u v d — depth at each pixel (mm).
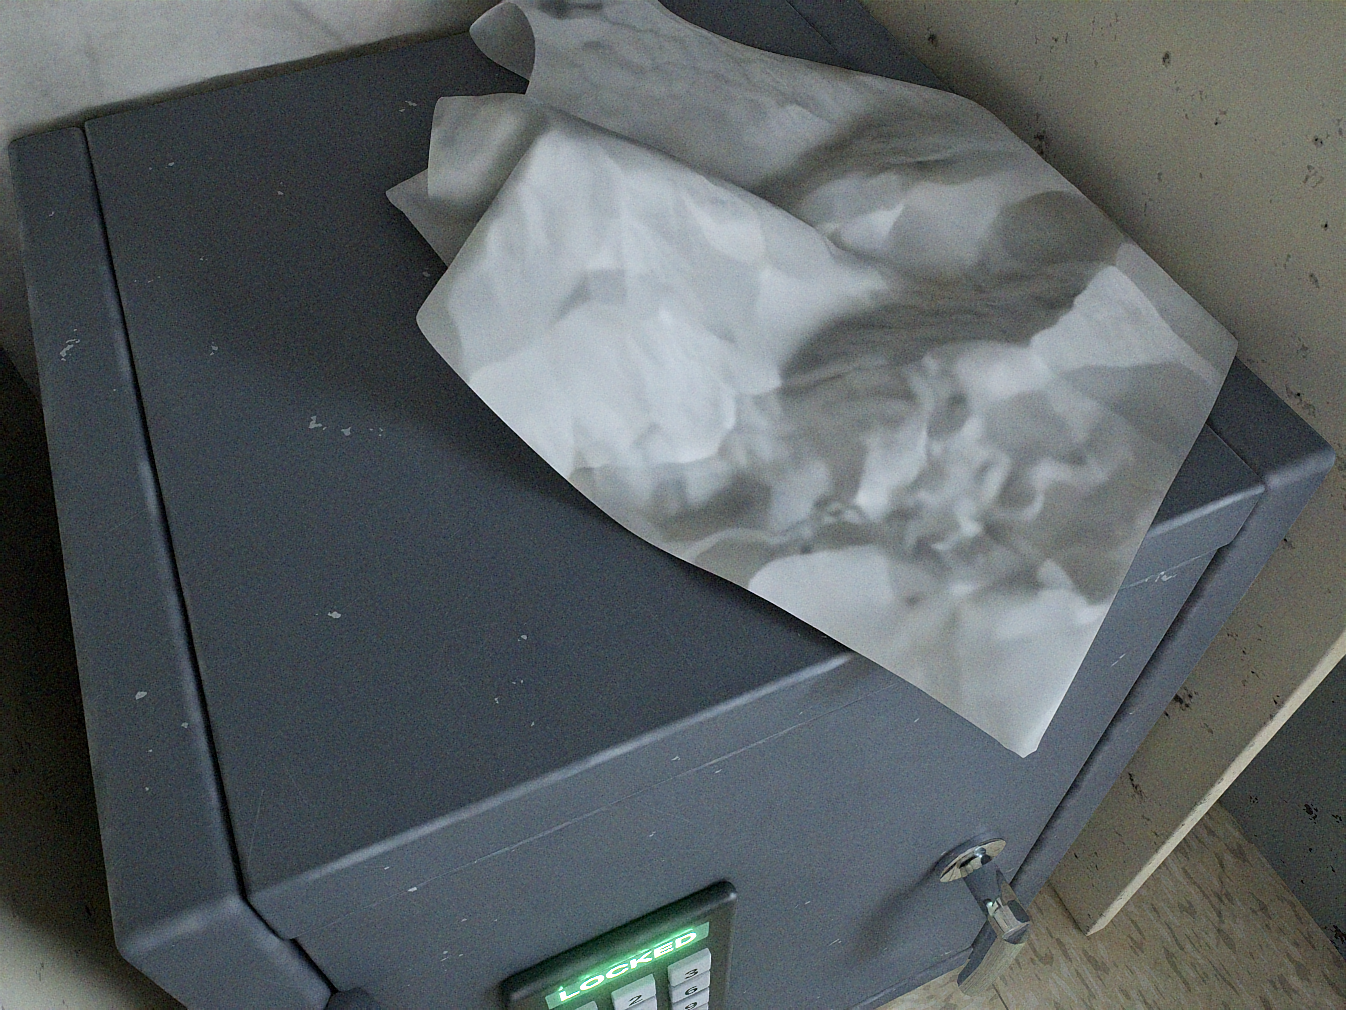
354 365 430
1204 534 399
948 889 638
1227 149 476
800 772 409
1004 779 525
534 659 350
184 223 483
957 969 820
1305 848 821
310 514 386
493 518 384
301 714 339
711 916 456
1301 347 474
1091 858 785
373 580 369
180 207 490
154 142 520
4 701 444
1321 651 520
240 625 359
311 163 509
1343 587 496
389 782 325
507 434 408
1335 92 421
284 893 308
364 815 319
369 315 447
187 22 542
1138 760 690
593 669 348
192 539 380
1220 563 432
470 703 341
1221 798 894
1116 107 528
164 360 432
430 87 546
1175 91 492
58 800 464
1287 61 436
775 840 453
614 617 360
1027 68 576
